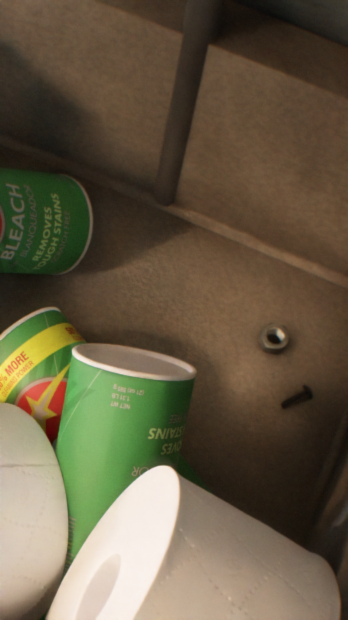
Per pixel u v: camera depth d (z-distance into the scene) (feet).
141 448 1.930
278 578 1.652
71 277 2.545
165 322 2.513
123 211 2.599
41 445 2.007
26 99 2.471
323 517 2.199
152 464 1.948
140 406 1.906
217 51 2.053
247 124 2.209
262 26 2.057
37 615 2.045
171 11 2.065
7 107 2.533
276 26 2.057
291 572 1.675
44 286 2.538
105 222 2.589
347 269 2.508
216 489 2.395
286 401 2.441
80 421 1.949
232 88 2.130
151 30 2.081
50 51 2.276
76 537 1.987
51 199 2.338
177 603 1.573
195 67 2.108
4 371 2.276
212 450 2.421
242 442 2.427
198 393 2.461
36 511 1.947
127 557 1.716
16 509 1.926
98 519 1.965
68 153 2.596
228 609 1.594
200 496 1.697
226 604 1.595
